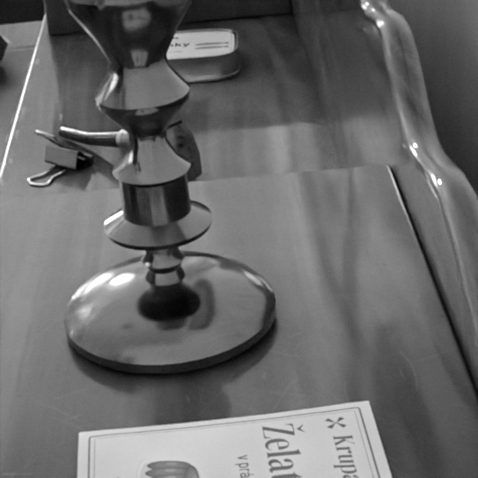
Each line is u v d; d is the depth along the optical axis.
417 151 0.565
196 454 0.430
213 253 0.535
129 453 0.435
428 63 1.001
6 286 0.551
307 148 0.940
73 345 0.495
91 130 1.003
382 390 0.460
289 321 0.507
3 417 0.462
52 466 0.434
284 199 0.606
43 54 1.179
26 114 1.043
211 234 0.580
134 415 0.458
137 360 0.476
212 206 0.605
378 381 0.465
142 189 0.471
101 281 0.513
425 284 0.525
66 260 0.568
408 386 0.461
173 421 0.453
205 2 1.219
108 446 0.440
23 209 0.618
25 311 0.530
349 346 0.488
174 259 0.494
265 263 0.552
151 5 0.425
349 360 0.479
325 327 0.501
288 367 0.478
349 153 0.831
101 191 0.630
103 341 0.483
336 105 0.886
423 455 0.424
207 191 0.621
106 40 0.439
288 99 1.030
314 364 0.478
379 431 0.438
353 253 0.554
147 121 0.455
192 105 1.034
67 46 1.196
